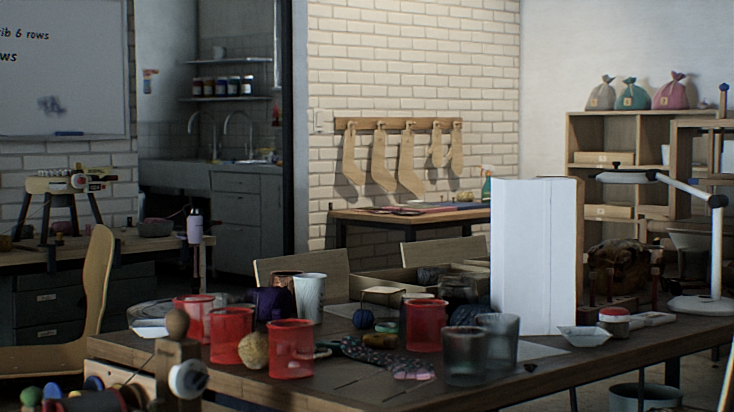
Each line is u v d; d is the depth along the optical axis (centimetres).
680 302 260.8
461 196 608.5
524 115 660.8
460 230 631.6
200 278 423.4
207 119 894.4
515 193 228.6
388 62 582.2
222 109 878.9
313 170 548.6
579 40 629.5
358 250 574.3
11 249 385.8
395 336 219.8
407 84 593.4
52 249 382.7
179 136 889.1
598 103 591.0
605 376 225.7
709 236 327.6
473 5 628.5
